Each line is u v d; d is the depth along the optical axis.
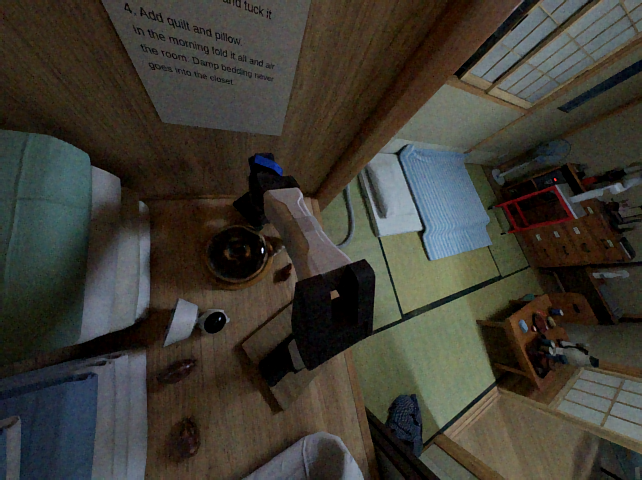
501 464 1.547
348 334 0.217
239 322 0.515
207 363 0.463
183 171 0.450
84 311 0.276
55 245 0.237
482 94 1.601
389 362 1.453
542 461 1.715
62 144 0.272
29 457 0.219
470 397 1.635
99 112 0.284
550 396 1.577
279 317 0.543
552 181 2.563
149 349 0.433
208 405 0.441
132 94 0.270
